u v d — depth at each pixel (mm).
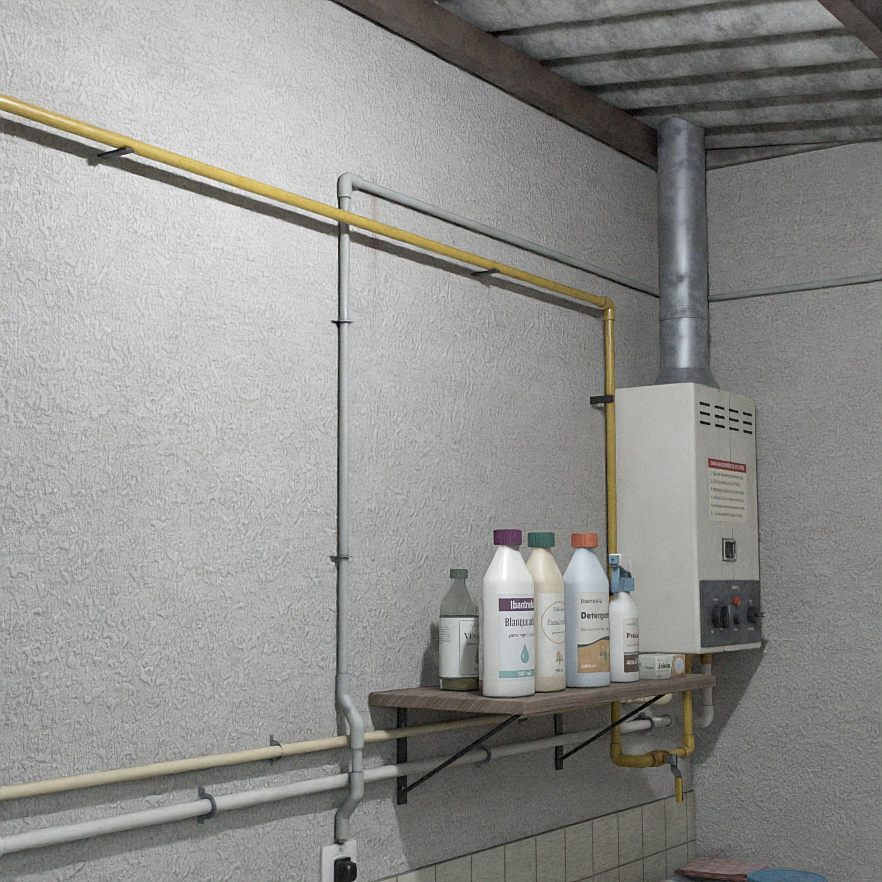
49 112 1766
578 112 2883
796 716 3134
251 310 2128
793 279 3217
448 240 2575
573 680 2374
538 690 2278
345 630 2239
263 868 2081
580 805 2848
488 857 2544
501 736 2624
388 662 2355
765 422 3228
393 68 2465
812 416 3166
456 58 2566
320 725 2204
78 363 1848
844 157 3171
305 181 2250
